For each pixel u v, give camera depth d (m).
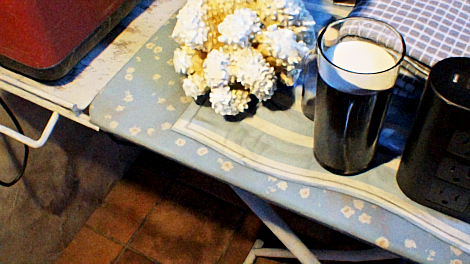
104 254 1.365
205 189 1.488
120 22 0.648
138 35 0.630
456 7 0.508
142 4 0.671
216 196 1.473
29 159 1.126
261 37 0.473
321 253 1.070
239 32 0.458
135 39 0.625
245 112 0.515
